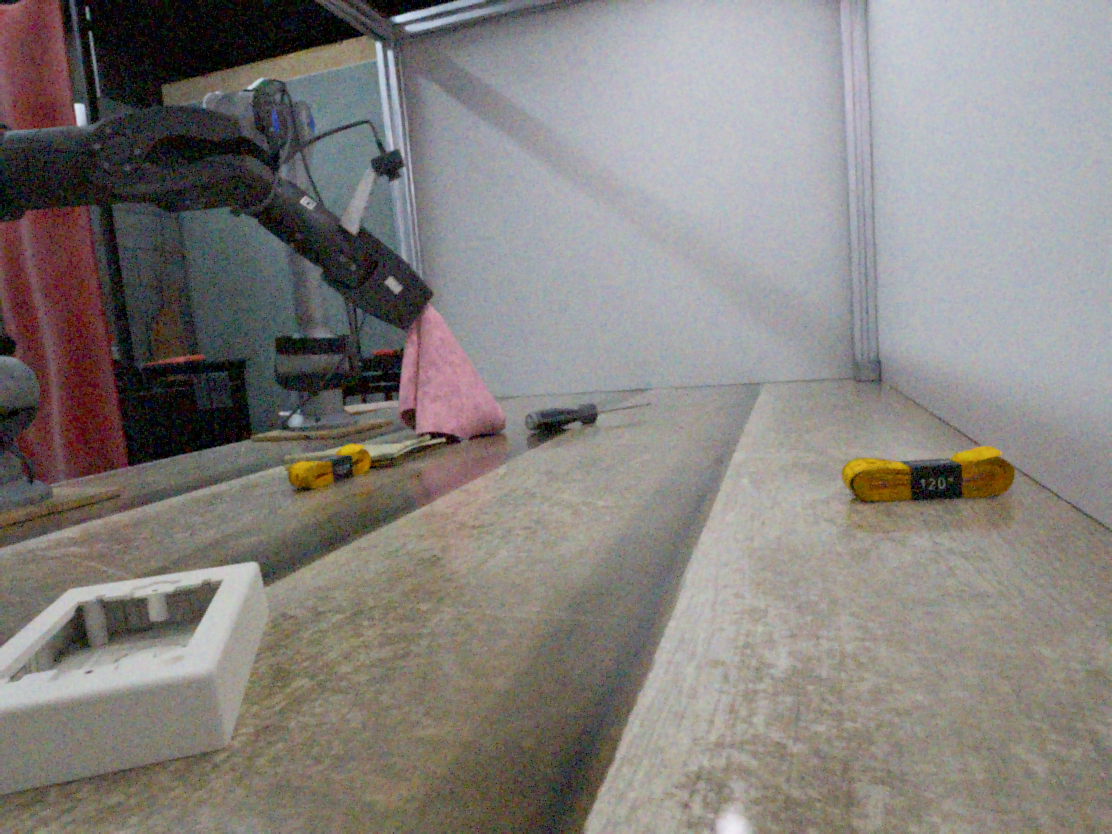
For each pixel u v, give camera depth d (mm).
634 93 1372
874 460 458
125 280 4265
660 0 1334
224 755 217
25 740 205
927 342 808
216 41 4931
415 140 1524
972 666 234
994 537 360
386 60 1486
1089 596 280
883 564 335
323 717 235
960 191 627
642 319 1427
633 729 213
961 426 662
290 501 599
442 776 198
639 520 450
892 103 977
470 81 1469
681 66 1339
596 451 729
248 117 810
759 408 977
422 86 1502
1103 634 247
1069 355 398
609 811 177
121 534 527
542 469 653
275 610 340
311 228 841
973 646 247
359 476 695
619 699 232
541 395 1510
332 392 1098
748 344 1371
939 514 408
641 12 1348
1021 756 185
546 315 1487
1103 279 351
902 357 993
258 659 286
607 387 1468
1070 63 377
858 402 954
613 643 274
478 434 923
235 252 4572
